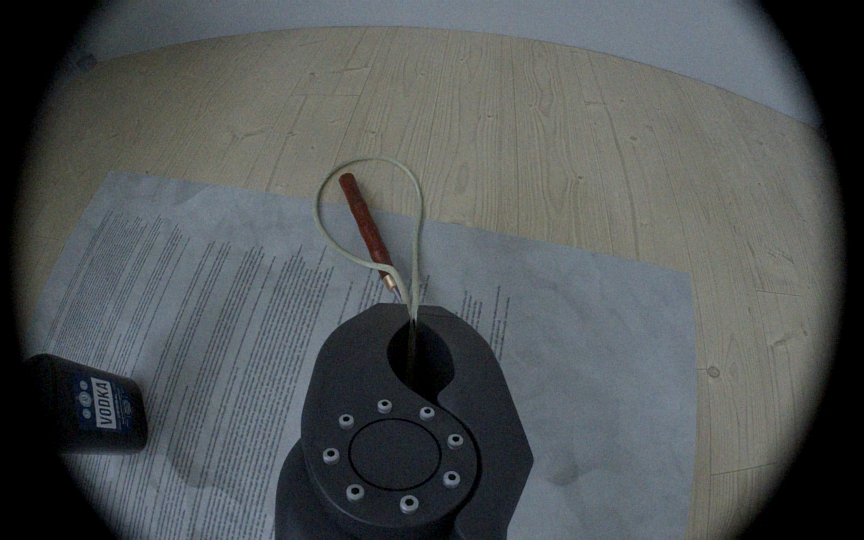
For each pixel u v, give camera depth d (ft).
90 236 0.960
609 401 0.753
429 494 0.232
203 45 1.497
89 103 1.356
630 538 0.598
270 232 0.960
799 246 0.954
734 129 1.232
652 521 0.611
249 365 0.791
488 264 0.917
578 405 0.752
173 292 0.872
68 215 1.008
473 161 1.077
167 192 1.036
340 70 1.307
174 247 0.939
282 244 0.943
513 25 1.390
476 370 0.380
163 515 0.601
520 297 0.876
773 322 0.824
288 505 0.238
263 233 0.959
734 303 0.858
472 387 0.353
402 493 0.230
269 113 1.196
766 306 0.850
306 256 0.926
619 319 0.846
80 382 0.527
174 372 0.771
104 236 0.959
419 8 1.375
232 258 0.922
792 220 1.009
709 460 0.664
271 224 0.972
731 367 0.772
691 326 0.831
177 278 0.892
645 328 0.833
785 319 0.826
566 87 1.271
